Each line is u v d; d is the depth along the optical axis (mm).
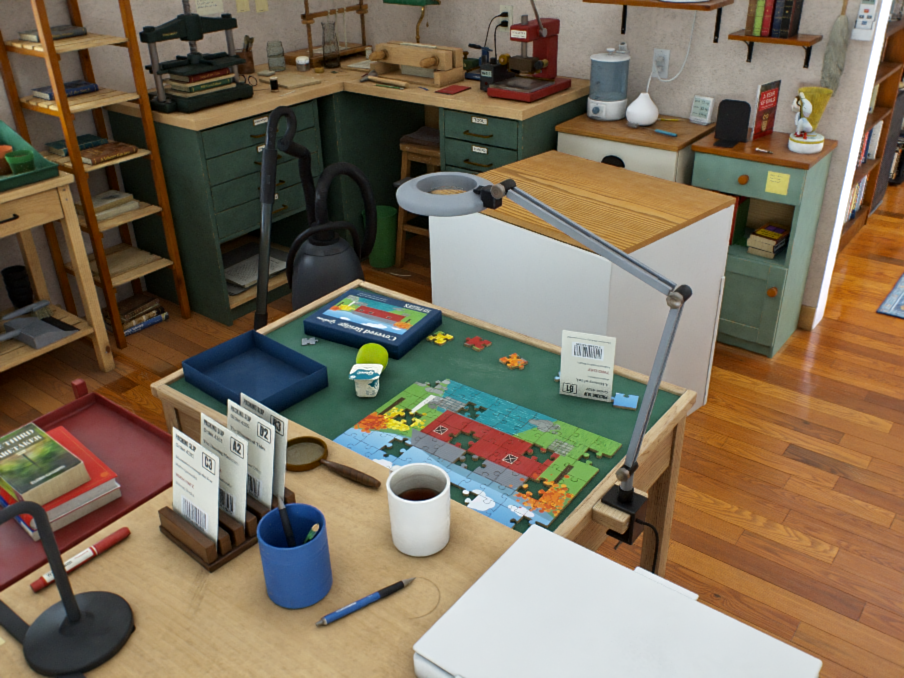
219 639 996
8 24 3137
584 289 2378
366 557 1110
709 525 2452
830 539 2390
